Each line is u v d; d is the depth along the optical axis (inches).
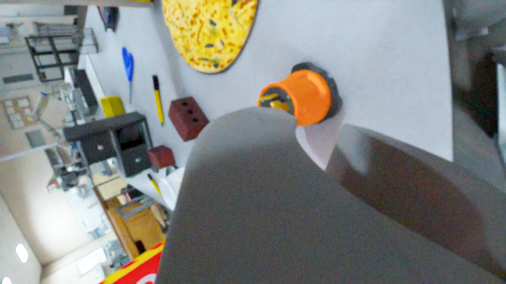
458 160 30.17
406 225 2.14
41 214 197.66
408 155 2.27
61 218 208.72
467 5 5.71
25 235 188.47
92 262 186.51
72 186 185.52
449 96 6.46
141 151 29.73
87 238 223.64
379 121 8.24
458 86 27.54
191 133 16.53
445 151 7.00
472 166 29.14
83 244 221.08
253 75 12.14
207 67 14.22
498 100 21.89
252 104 12.99
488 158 27.53
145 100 26.12
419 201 2.04
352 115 8.93
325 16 8.33
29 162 192.44
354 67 8.23
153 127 27.29
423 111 7.10
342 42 8.22
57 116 207.99
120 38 25.46
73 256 204.38
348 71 8.44
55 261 202.23
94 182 211.68
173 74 18.79
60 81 211.77
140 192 157.51
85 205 223.43
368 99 8.26
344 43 8.18
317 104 8.34
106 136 25.76
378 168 2.68
